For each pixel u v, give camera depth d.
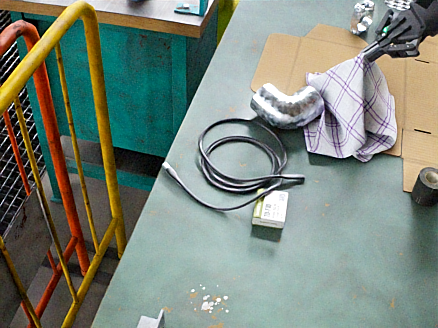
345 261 0.893
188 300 0.841
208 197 0.976
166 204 0.963
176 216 0.947
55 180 1.973
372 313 0.830
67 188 1.516
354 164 1.036
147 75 1.577
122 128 1.758
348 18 1.369
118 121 1.740
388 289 0.858
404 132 1.094
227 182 0.992
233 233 0.927
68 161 1.917
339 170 1.025
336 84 1.066
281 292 0.854
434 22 0.937
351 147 1.031
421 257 0.899
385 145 1.052
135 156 1.935
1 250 1.055
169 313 0.825
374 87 1.061
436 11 0.927
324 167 1.029
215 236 0.922
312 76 1.170
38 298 1.780
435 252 0.906
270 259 0.894
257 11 1.371
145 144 1.782
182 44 1.412
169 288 0.854
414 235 0.929
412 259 0.896
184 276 0.870
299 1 1.412
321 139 1.039
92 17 1.205
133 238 0.914
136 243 0.908
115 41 1.518
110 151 1.518
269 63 1.225
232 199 0.974
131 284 0.857
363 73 1.018
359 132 1.023
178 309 0.830
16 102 0.993
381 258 0.898
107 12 1.363
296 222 0.944
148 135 1.749
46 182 2.113
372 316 0.826
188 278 0.867
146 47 1.507
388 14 1.020
